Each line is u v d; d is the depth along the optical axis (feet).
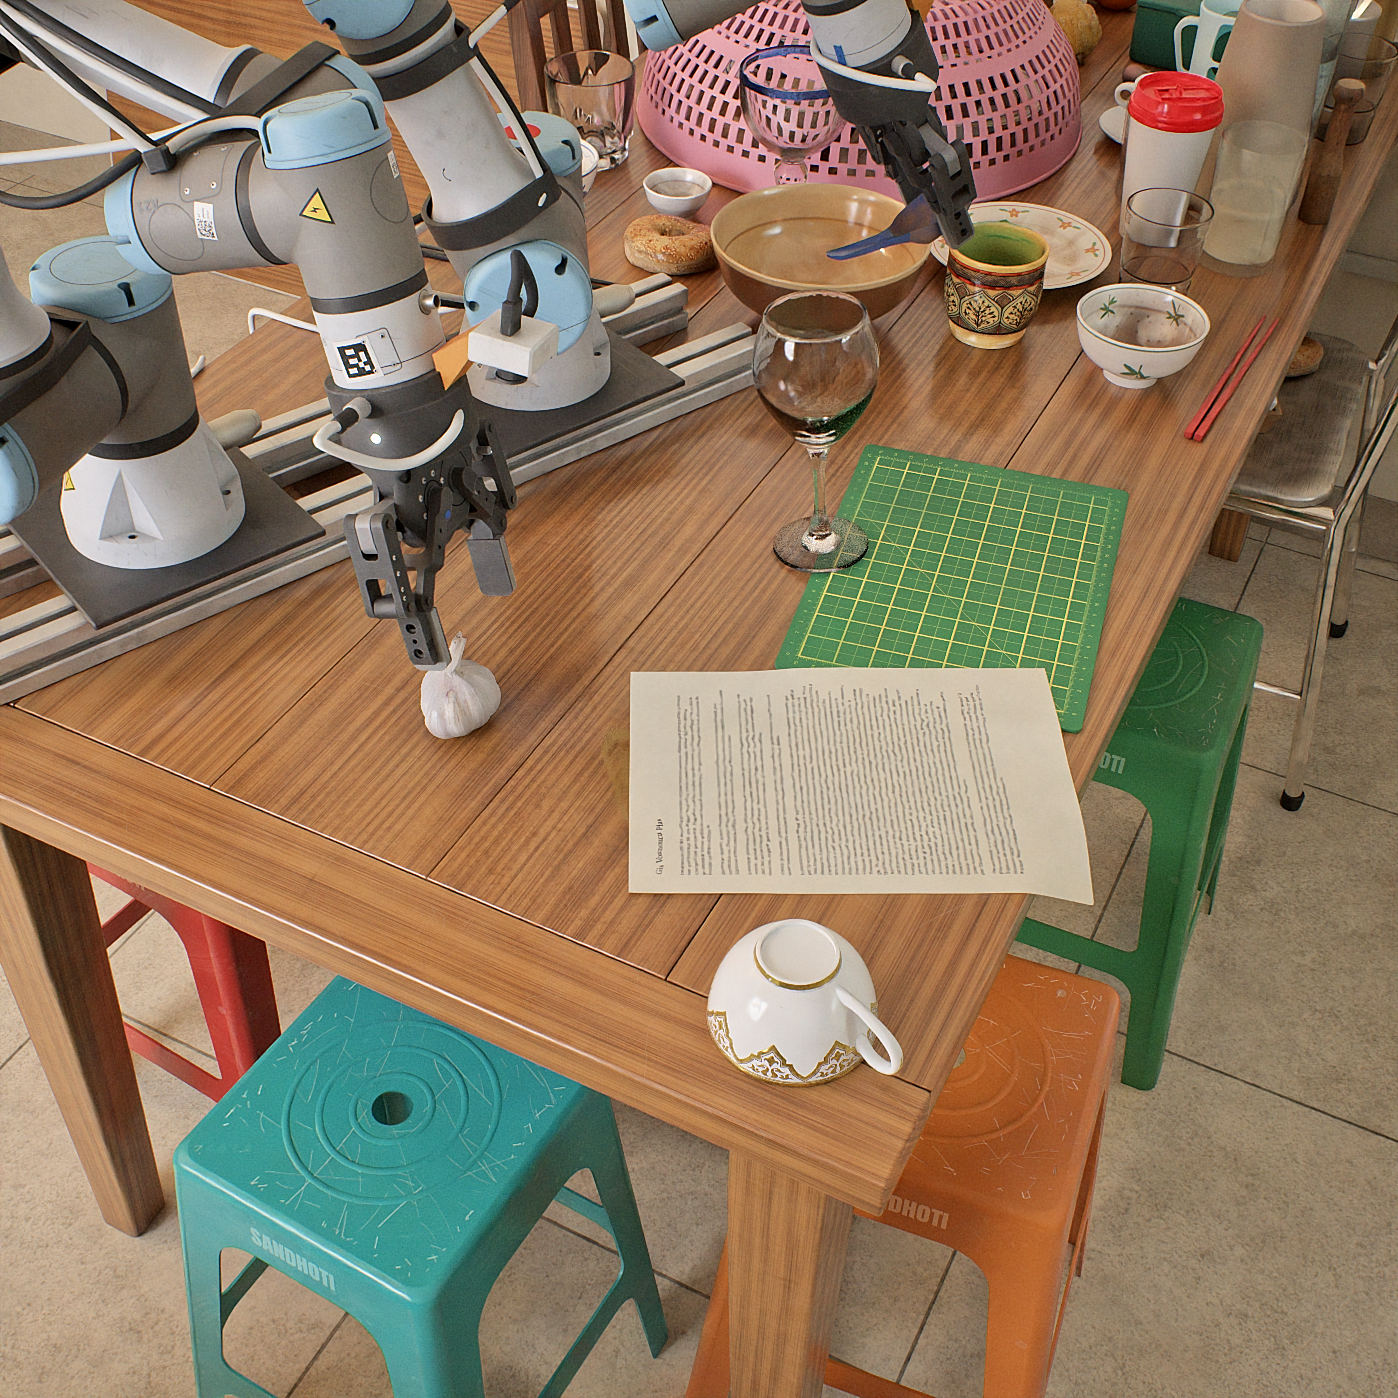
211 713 3.846
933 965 3.349
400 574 2.960
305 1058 4.340
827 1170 3.031
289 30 9.279
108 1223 5.603
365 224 2.772
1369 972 6.500
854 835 3.602
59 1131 5.870
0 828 4.201
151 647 4.010
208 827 3.585
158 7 9.596
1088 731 3.858
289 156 2.716
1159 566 4.317
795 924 3.174
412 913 3.422
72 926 4.610
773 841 3.582
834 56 3.694
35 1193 5.692
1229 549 8.347
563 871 3.513
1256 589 8.237
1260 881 6.834
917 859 3.555
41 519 4.119
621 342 4.784
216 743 3.774
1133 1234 5.658
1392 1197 5.780
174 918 4.921
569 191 4.156
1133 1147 5.906
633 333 5.016
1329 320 7.851
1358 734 7.488
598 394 4.581
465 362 2.882
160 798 3.645
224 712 3.849
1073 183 5.927
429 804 3.648
